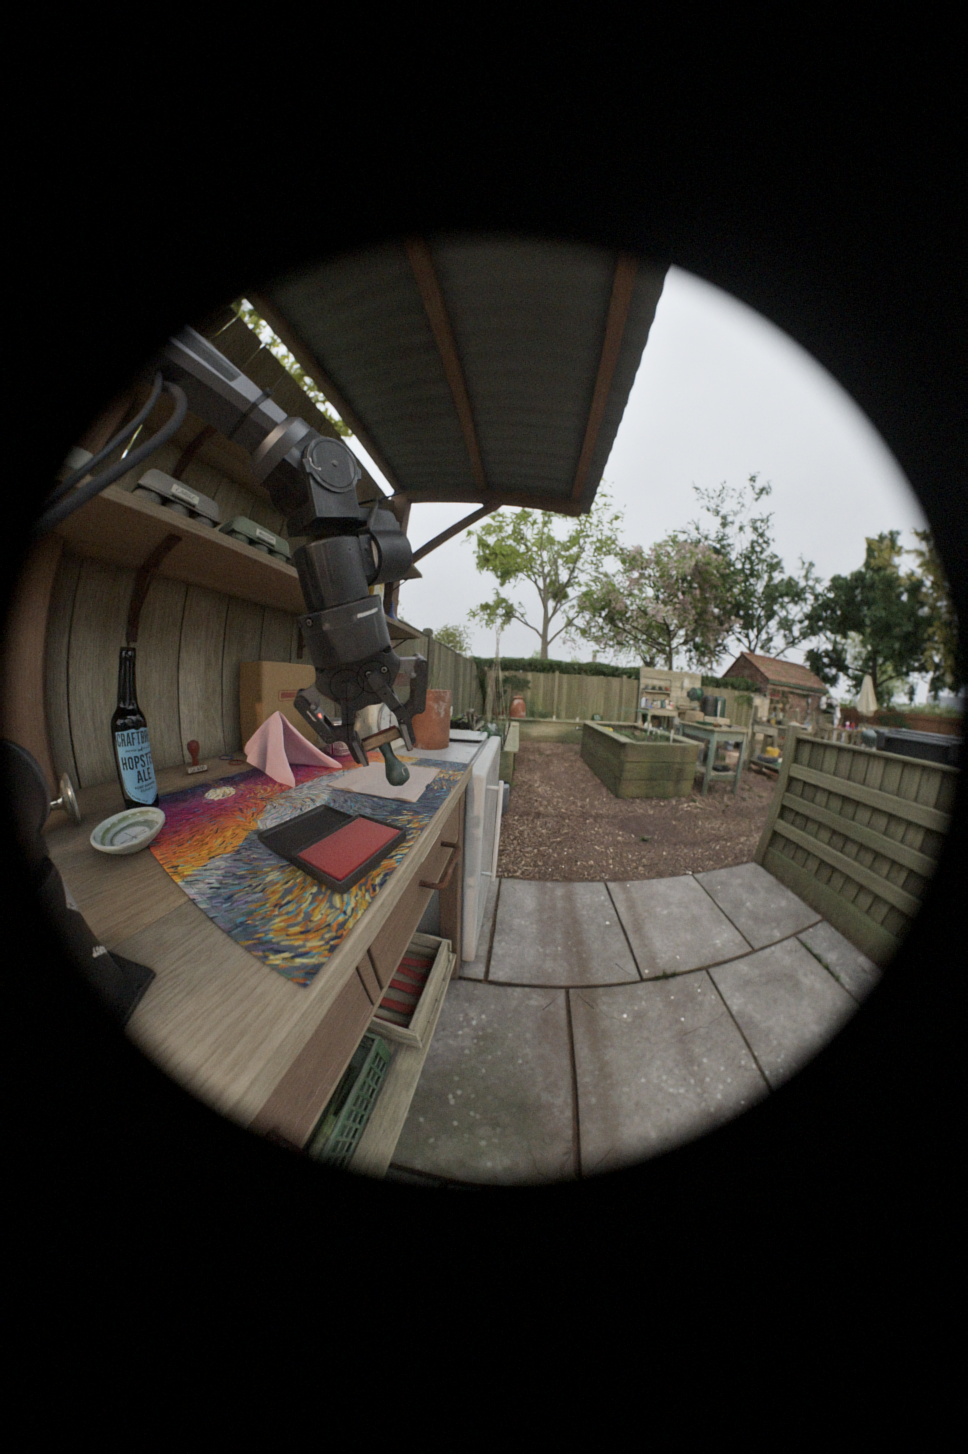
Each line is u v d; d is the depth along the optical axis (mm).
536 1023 447
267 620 559
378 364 364
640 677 5450
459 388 466
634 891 1052
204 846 161
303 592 162
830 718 3903
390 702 237
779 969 300
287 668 538
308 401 384
